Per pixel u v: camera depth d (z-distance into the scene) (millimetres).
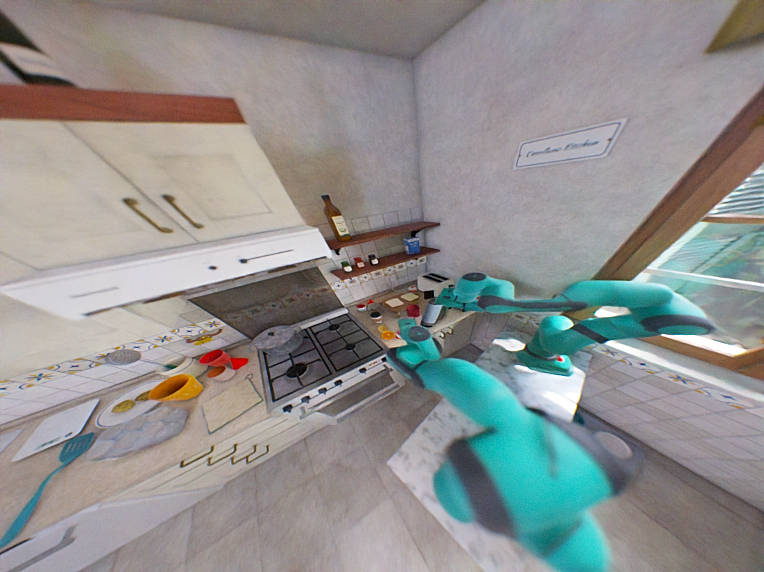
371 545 864
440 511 556
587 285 529
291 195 840
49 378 810
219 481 996
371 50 679
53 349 532
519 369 930
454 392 333
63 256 440
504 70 598
